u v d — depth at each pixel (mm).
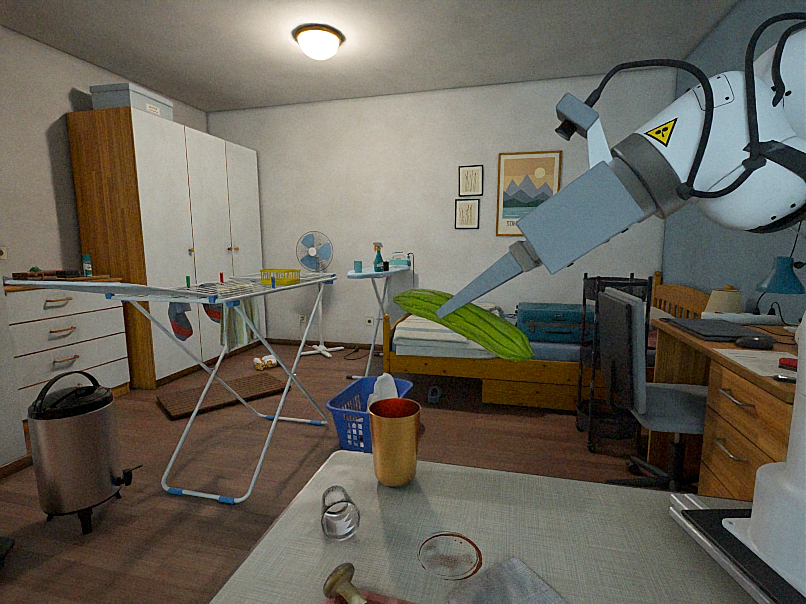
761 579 400
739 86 308
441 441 2323
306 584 442
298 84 3658
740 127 305
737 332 1525
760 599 411
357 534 518
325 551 490
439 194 3940
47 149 2931
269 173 4343
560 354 2659
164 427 2522
